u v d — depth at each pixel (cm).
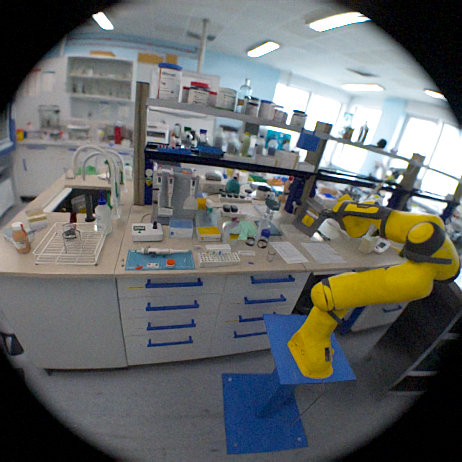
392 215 70.6
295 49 361.7
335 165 694.5
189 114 349.0
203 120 360.2
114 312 103.2
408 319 138.5
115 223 120.7
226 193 199.2
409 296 54.6
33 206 119.3
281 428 119.0
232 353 148.5
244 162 139.4
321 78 525.1
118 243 105.5
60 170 282.5
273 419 123.3
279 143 563.7
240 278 112.6
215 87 338.6
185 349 132.6
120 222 122.6
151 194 145.6
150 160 135.4
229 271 102.9
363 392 145.7
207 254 105.9
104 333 108.9
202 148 131.6
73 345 108.2
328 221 182.5
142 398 122.2
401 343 137.9
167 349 128.3
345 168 657.0
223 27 323.8
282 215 177.1
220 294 114.9
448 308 107.5
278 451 107.9
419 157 190.6
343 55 326.3
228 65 508.9
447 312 107.3
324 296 70.1
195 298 111.8
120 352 119.8
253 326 137.6
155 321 113.3
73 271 83.6
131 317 107.6
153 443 102.1
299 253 129.0
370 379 155.8
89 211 114.8
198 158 130.6
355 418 127.9
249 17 268.0
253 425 118.9
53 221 110.4
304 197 177.6
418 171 195.5
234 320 129.3
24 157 259.8
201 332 127.5
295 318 106.6
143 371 136.9
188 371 143.3
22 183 274.7
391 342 148.1
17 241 81.3
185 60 481.5
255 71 529.9
